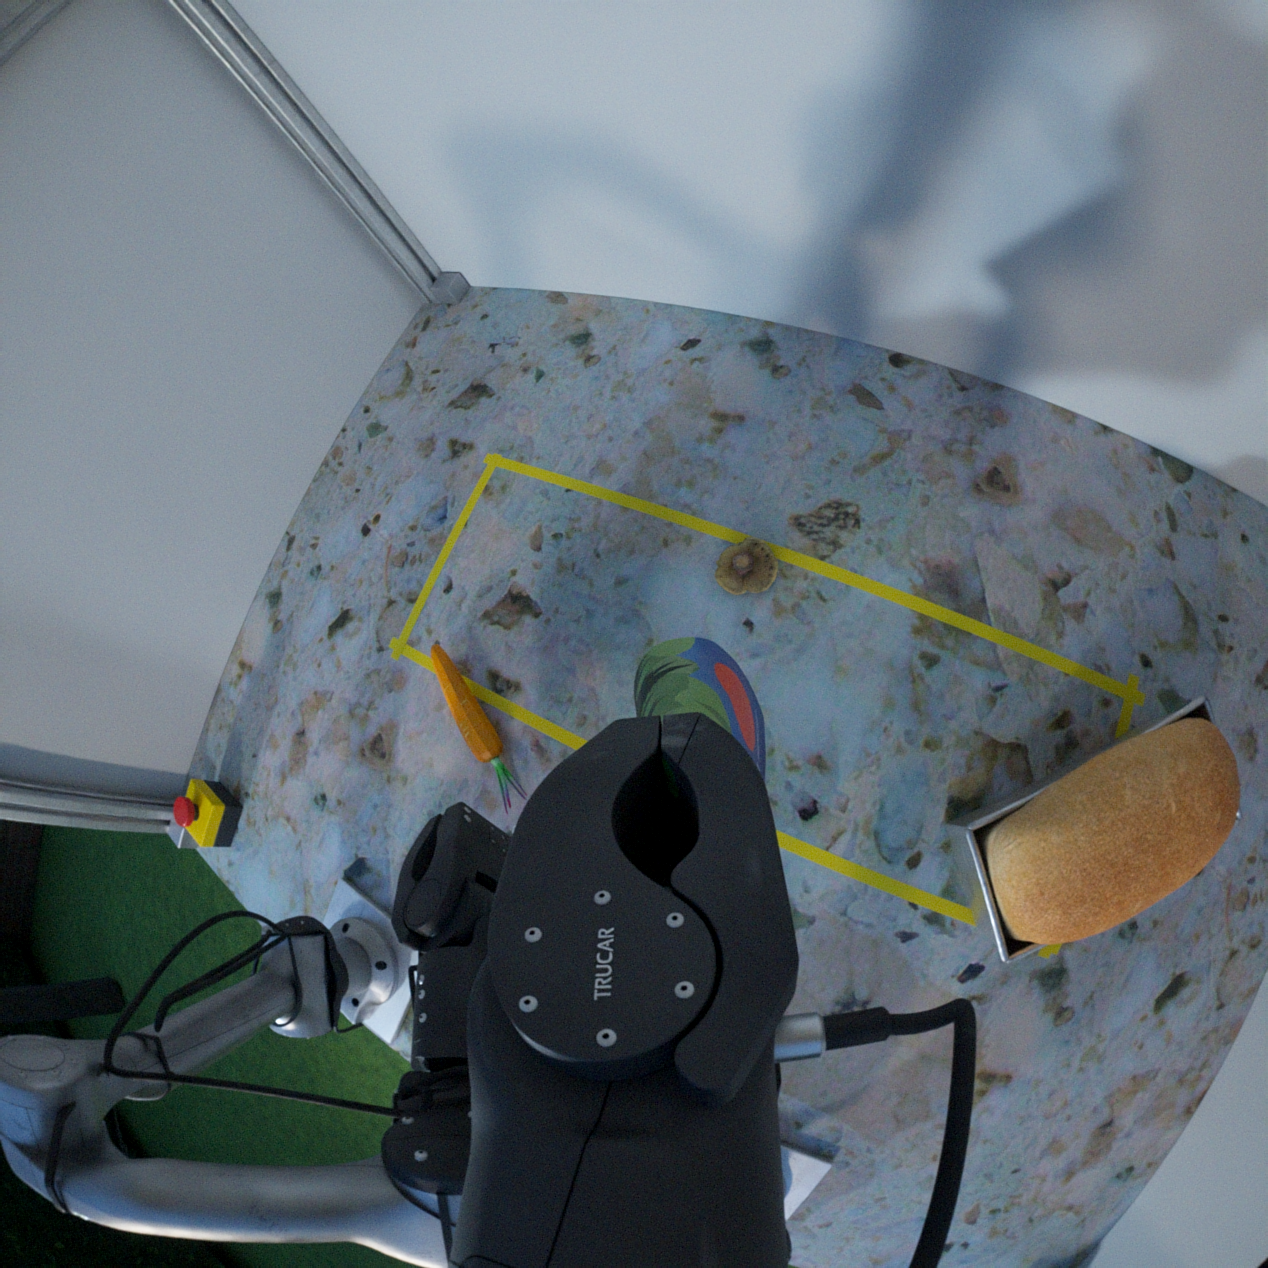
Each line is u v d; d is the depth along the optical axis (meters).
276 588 0.747
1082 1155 0.289
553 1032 0.088
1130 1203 0.237
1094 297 0.359
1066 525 0.476
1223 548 0.409
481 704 0.602
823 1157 0.374
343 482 0.760
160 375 0.514
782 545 0.557
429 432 0.734
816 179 0.410
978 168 0.317
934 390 0.553
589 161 0.489
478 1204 0.068
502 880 0.123
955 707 0.470
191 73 0.342
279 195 0.537
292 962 0.420
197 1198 0.113
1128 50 0.153
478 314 0.779
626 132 0.436
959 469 0.524
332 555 0.727
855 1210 0.345
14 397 0.358
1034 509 0.490
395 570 0.685
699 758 0.158
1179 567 0.425
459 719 0.572
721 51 0.316
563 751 0.563
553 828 0.137
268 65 0.391
